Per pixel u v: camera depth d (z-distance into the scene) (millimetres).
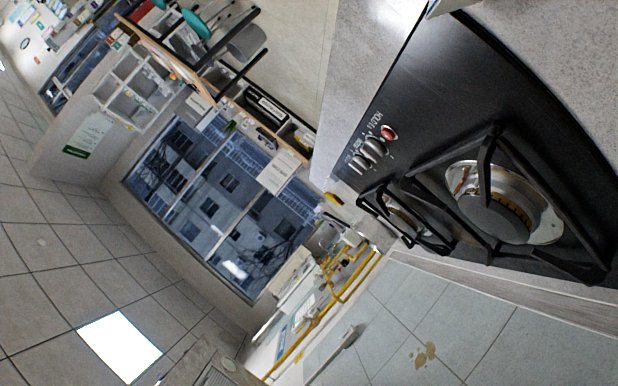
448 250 590
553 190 215
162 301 2776
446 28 184
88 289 1972
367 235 1034
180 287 3375
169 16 2841
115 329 1860
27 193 2143
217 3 2184
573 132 164
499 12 146
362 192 823
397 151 437
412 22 211
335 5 1359
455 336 581
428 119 306
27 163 2412
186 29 2847
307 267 2651
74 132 2744
